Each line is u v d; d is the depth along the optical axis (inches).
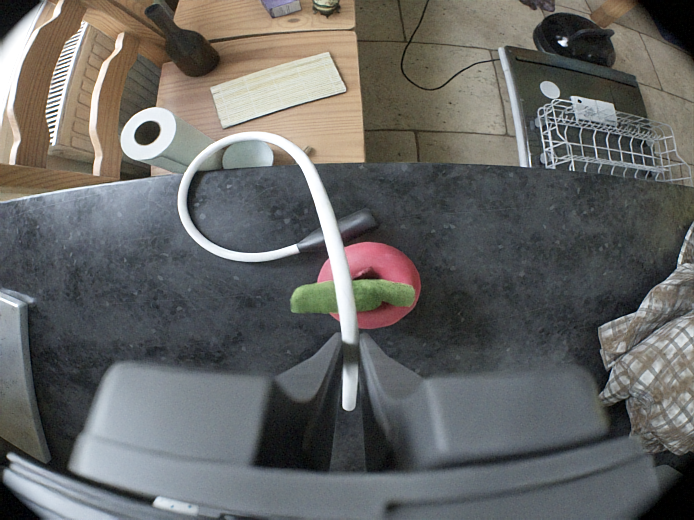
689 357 6.47
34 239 8.99
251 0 24.35
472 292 9.01
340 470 9.60
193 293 9.08
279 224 8.89
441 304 9.05
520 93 35.80
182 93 25.39
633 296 8.99
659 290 7.90
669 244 8.80
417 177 8.74
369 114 43.08
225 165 24.22
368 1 41.07
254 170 8.76
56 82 17.97
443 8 41.01
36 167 13.85
